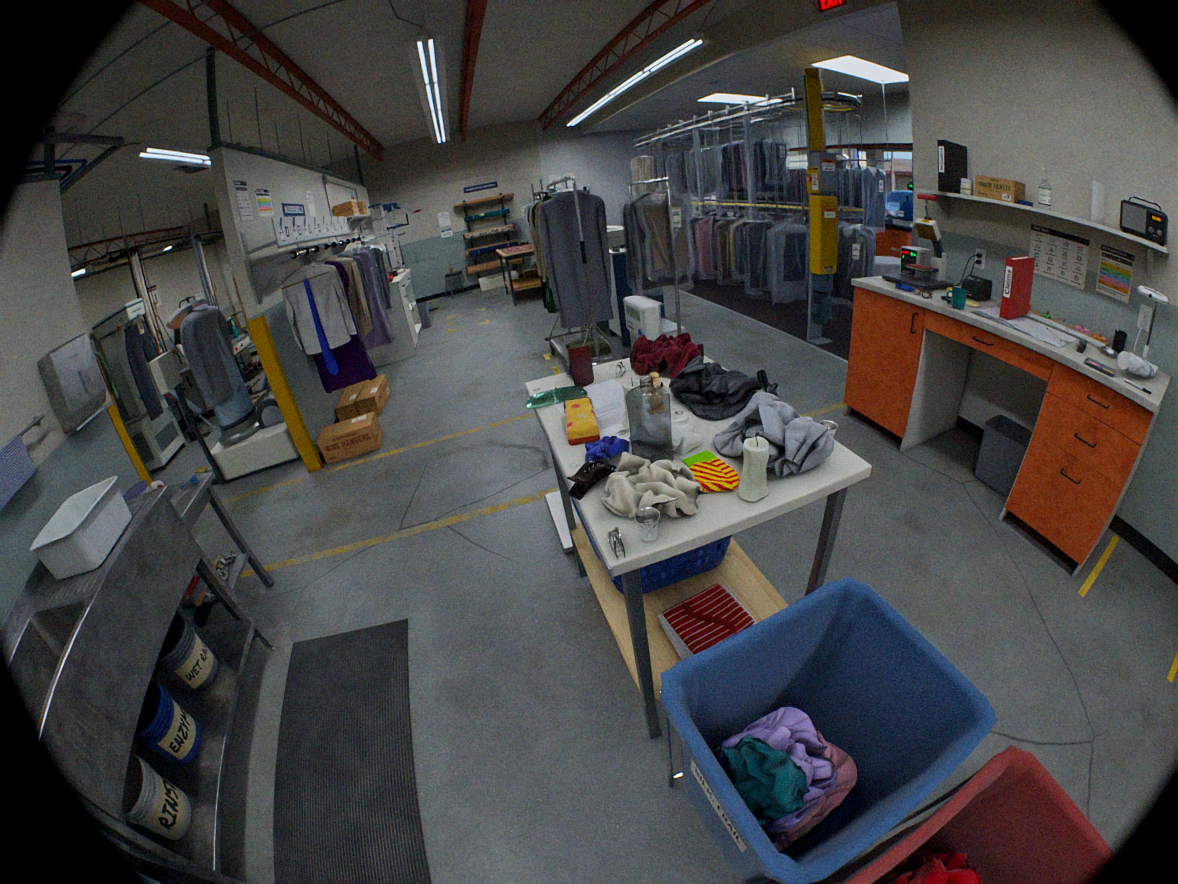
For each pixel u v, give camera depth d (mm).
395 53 2711
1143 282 978
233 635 1328
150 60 926
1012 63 1117
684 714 620
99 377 1058
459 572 1910
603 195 8349
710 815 741
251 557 1745
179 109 1734
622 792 1041
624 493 788
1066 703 844
